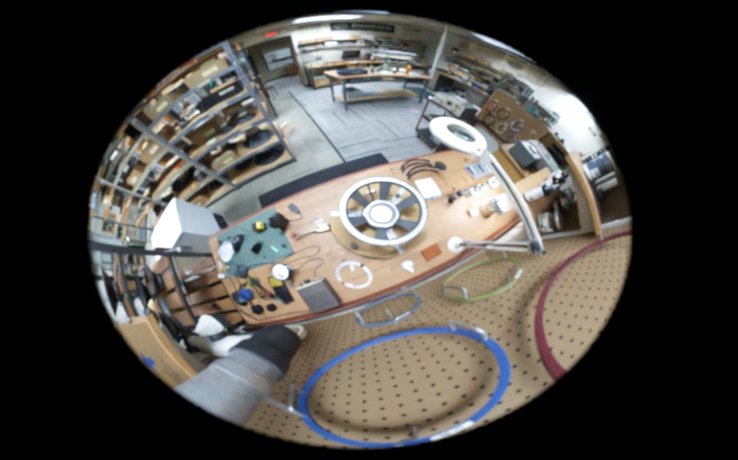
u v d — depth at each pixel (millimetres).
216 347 145
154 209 1054
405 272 691
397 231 677
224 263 686
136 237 1172
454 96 917
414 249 710
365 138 1866
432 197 754
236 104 1290
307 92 2236
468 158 815
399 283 670
